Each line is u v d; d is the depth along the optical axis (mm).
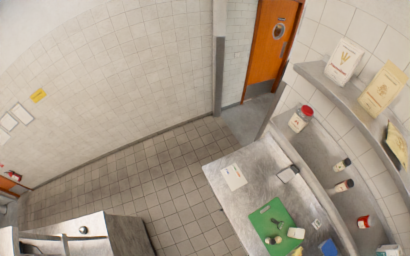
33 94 720
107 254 639
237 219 873
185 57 1509
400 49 152
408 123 204
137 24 966
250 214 879
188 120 2462
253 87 2647
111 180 1849
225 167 1115
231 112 2673
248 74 2196
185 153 2168
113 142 1953
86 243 649
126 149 2193
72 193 1616
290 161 1046
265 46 1920
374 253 231
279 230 790
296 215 852
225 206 933
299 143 648
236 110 2704
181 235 1464
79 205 1521
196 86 1948
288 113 771
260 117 2601
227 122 2528
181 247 1369
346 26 320
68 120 1232
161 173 1967
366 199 421
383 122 281
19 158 906
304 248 686
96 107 1375
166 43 1267
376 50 251
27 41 385
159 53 1321
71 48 757
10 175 779
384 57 231
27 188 1269
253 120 2557
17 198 1126
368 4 175
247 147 1221
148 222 1536
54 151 1348
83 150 1703
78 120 1329
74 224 720
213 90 2121
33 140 992
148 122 2036
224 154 2158
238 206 930
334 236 667
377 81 237
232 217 883
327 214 754
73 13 549
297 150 625
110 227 825
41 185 1529
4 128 548
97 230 741
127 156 2115
